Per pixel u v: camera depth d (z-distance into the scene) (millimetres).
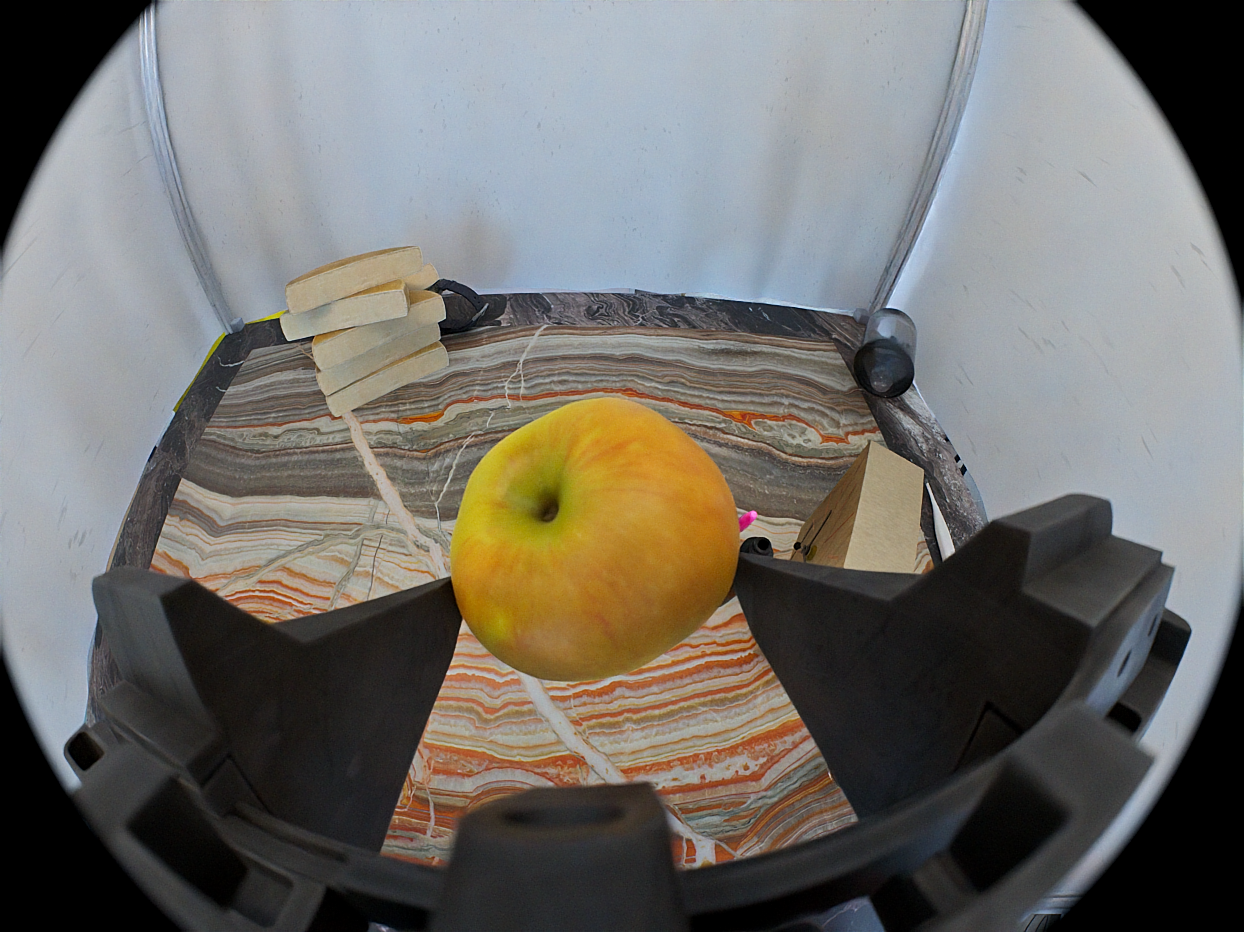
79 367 189
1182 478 101
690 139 381
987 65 201
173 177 257
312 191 376
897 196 417
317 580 287
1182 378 96
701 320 518
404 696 67
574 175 416
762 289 557
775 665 81
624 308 522
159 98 152
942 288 417
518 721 245
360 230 439
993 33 158
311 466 351
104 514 240
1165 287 98
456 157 386
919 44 234
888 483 231
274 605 266
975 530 353
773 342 501
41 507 129
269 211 374
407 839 179
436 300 383
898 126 337
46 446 141
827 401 445
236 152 291
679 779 226
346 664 54
